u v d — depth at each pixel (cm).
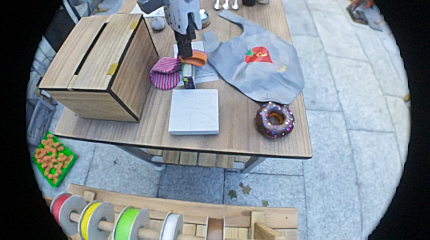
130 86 38.6
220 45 51.0
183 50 40.9
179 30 35.0
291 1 217.8
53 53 160.9
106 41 35.7
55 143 119.5
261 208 40.3
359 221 103.8
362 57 174.3
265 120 41.1
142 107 45.6
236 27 61.5
